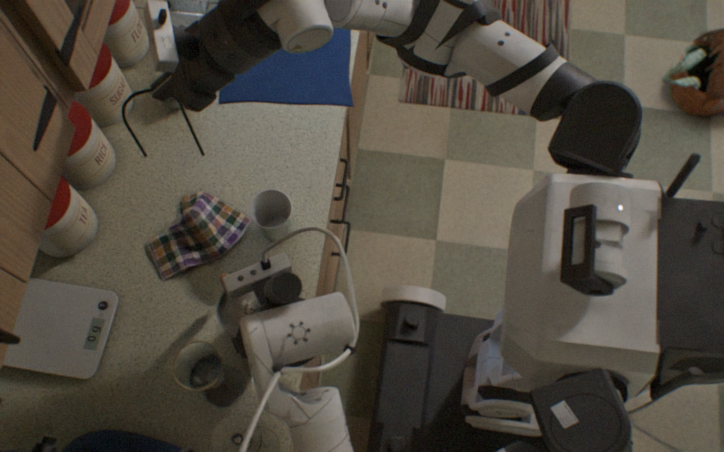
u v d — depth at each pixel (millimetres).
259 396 778
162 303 1361
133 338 1338
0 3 764
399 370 2041
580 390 829
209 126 1491
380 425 1977
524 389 1306
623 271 770
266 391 753
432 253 2364
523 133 2519
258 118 1499
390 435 1960
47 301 1343
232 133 1486
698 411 2196
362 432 2167
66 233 1309
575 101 945
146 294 1367
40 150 849
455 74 1056
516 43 996
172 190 1441
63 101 932
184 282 1376
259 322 782
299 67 1541
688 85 2384
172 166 1459
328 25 853
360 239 2379
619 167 929
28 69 799
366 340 2263
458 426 2011
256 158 1467
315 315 791
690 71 2591
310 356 802
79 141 1311
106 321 1330
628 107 922
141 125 1491
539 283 884
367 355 2247
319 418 789
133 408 1295
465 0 989
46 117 850
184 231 1385
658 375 942
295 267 1388
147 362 1323
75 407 1294
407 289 2117
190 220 1356
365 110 2545
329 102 1511
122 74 1457
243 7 839
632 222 892
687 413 2194
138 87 1522
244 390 1307
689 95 2451
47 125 855
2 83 752
